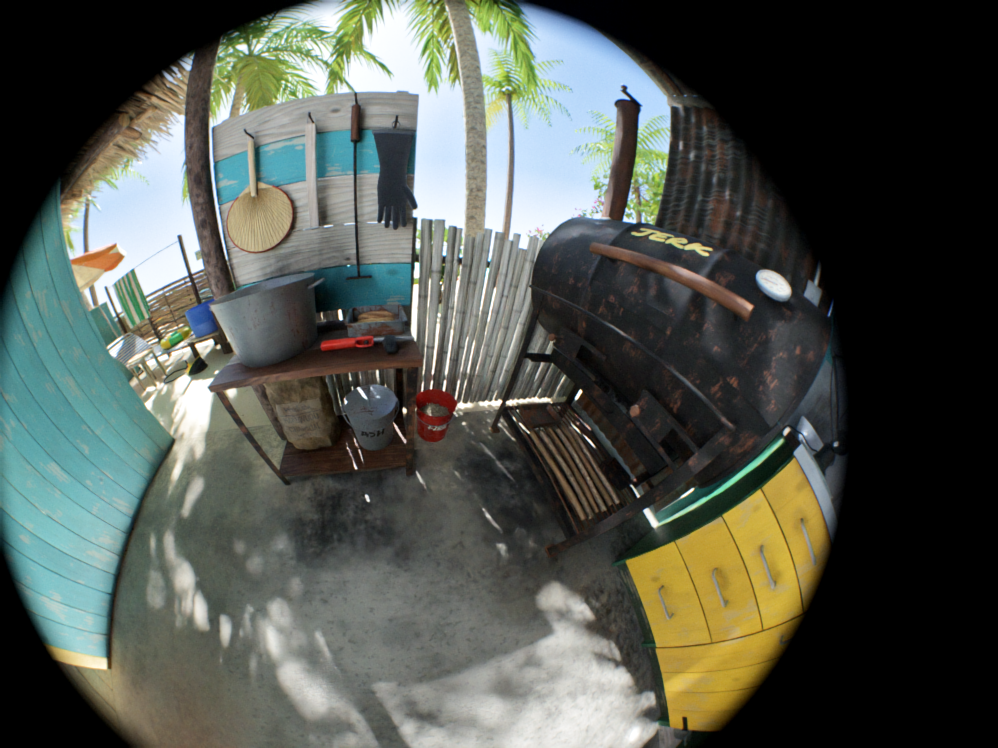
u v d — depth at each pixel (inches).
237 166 9.20
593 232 14.26
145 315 54.81
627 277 11.75
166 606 13.06
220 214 12.89
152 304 55.16
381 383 42.16
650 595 14.30
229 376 18.18
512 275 29.68
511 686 13.40
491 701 12.16
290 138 9.05
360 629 19.63
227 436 40.83
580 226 15.99
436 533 30.33
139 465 24.67
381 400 31.88
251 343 16.89
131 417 23.41
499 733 8.23
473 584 24.65
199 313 56.77
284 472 32.05
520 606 21.74
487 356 42.22
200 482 31.29
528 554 27.35
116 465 18.18
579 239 15.96
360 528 30.24
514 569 25.85
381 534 29.76
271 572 23.20
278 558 24.96
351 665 15.86
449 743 7.86
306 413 29.33
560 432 35.88
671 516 24.08
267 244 17.89
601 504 25.02
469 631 19.83
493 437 44.89
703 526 9.93
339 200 16.86
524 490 35.68
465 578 25.33
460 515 32.53
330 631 18.86
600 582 22.05
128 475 21.06
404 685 14.43
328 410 31.67
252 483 33.40
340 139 10.80
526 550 27.85
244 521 27.99
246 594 19.82
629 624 15.38
